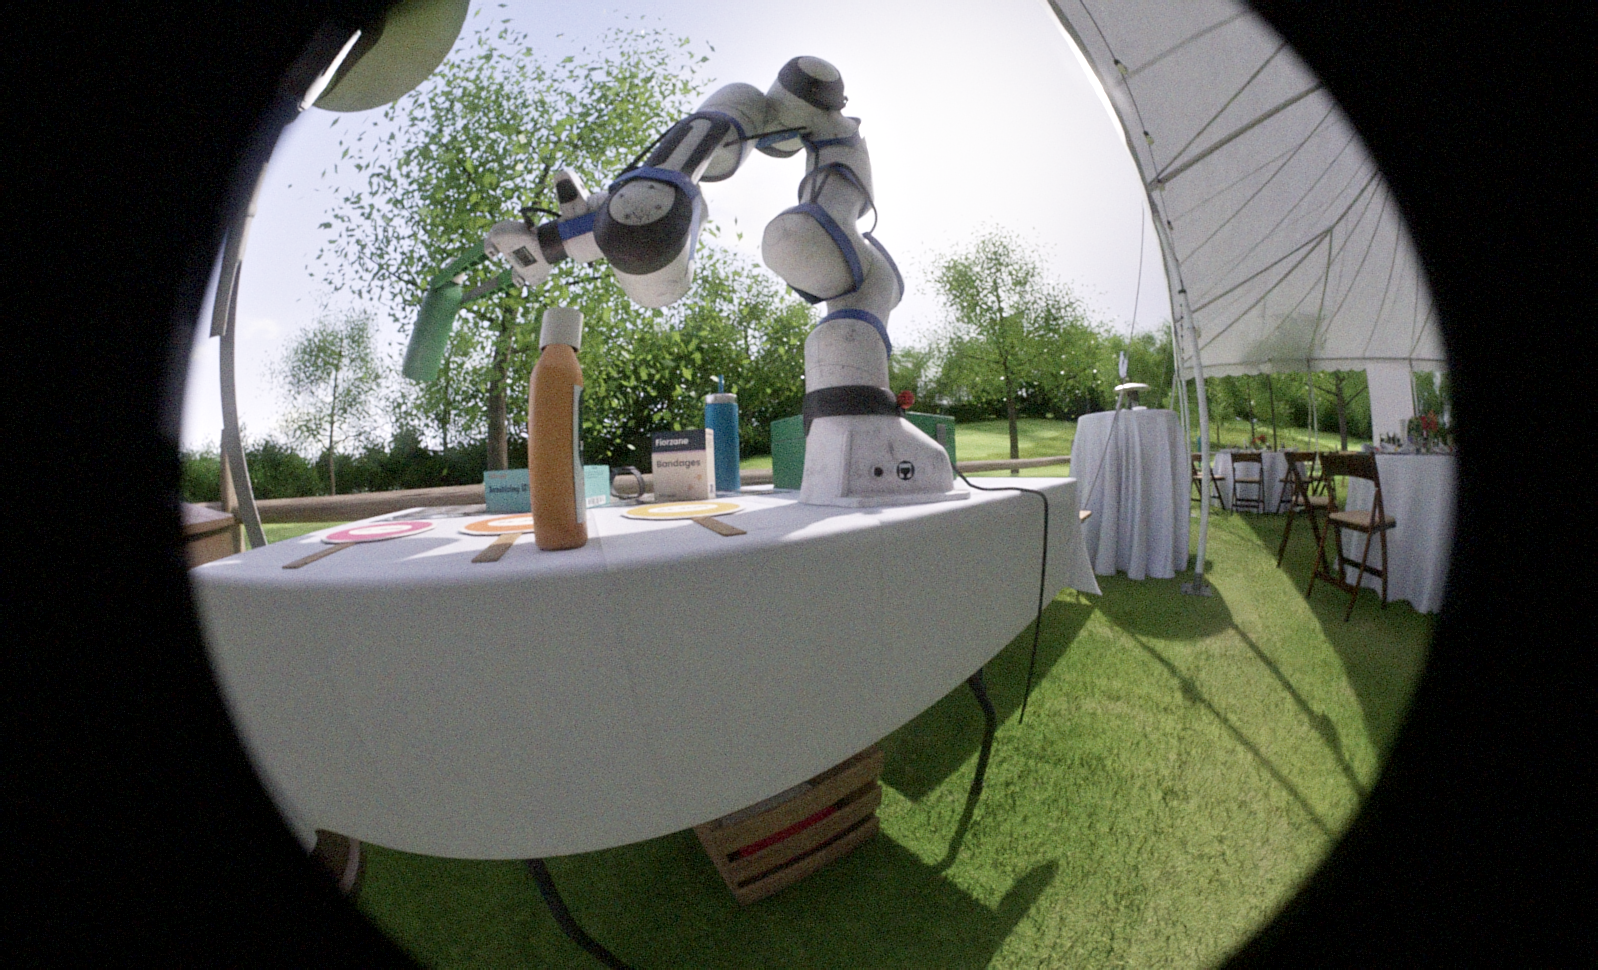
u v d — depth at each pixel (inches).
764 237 15.66
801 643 10.24
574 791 6.00
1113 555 73.71
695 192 11.45
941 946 9.25
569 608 6.63
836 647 11.03
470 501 29.07
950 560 14.63
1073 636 50.38
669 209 10.54
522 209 10.06
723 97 13.06
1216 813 9.31
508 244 11.07
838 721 11.15
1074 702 33.92
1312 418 764.53
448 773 3.98
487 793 4.51
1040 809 20.02
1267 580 42.35
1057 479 26.24
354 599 3.35
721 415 29.94
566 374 7.95
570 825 5.67
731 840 14.03
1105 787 19.51
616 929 9.23
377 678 3.39
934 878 15.72
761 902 14.37
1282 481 82.25
